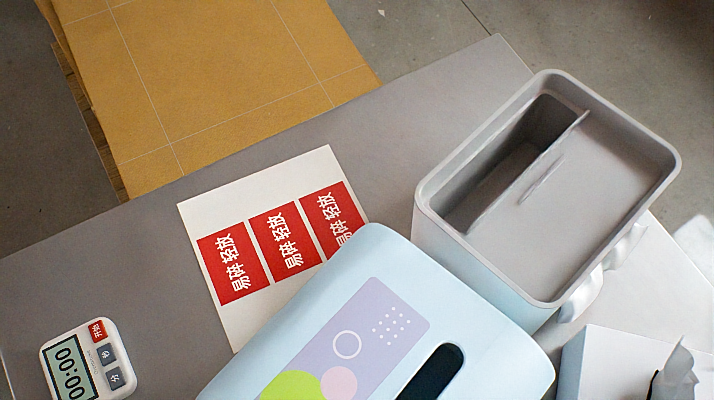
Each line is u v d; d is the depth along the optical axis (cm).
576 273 53.5
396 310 46.7
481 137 58.4
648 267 64.1
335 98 123.5
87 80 125.6
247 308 62.3
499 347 45.5
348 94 123.9
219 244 65.2
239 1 134.6
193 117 121.6
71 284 63.6
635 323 61.6
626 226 53.5
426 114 72.4
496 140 60.9
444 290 47.4
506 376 45.0
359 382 44.4
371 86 124.7
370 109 72.7
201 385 59.2
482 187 66.5
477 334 45.9
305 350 45.4
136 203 67.5
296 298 49.1
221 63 127.3
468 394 44.1
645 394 51.3
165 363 60.1
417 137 71.0
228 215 66.7
